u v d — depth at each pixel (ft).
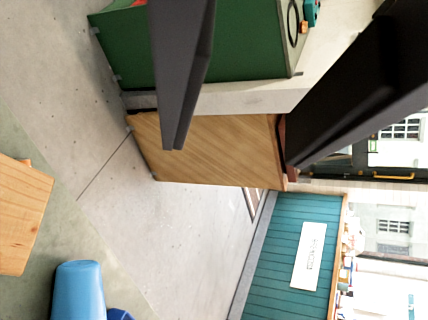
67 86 5.233
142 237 6.963
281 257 11.959
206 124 5.808
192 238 8.797
